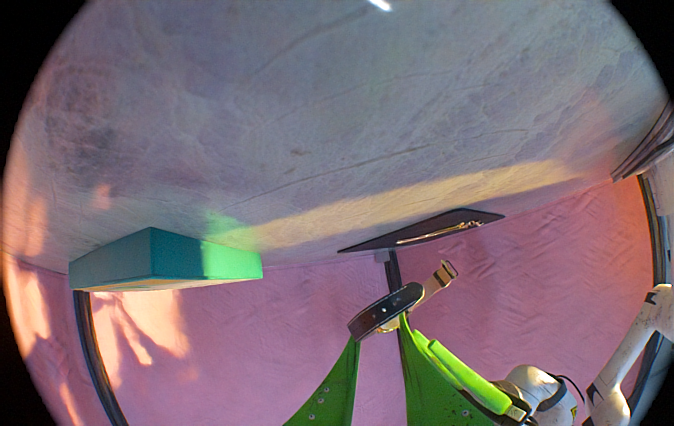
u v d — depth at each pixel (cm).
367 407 60.3
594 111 5.1
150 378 27.7
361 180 12.7
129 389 22.6
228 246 23.0
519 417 9.2
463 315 59.8
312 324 59.3
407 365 9.8
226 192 10.4
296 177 10.7
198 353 38.8
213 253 19.6
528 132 8.5
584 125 6.8
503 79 5.0
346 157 9.8
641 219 14.8
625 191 19.1
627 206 18.9
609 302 22.6
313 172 10.6
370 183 13.4
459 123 7.9
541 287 40.5
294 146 8.1
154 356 31.1
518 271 46.6
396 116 7.2
